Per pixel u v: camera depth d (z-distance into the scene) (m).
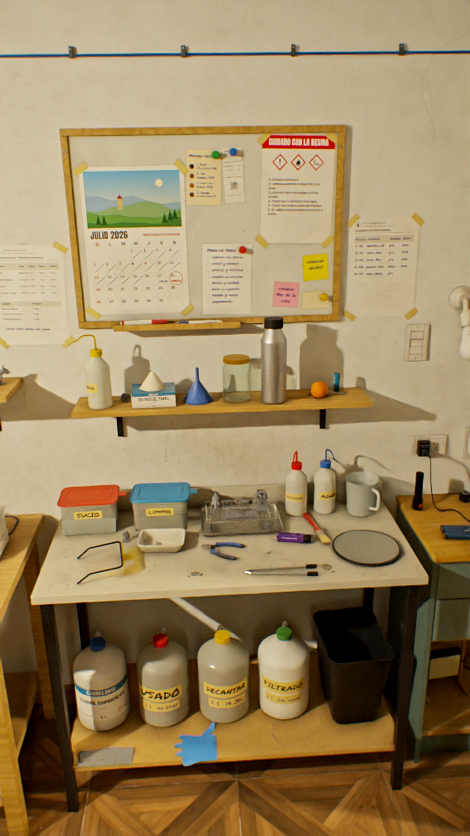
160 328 1.956
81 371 2.059
